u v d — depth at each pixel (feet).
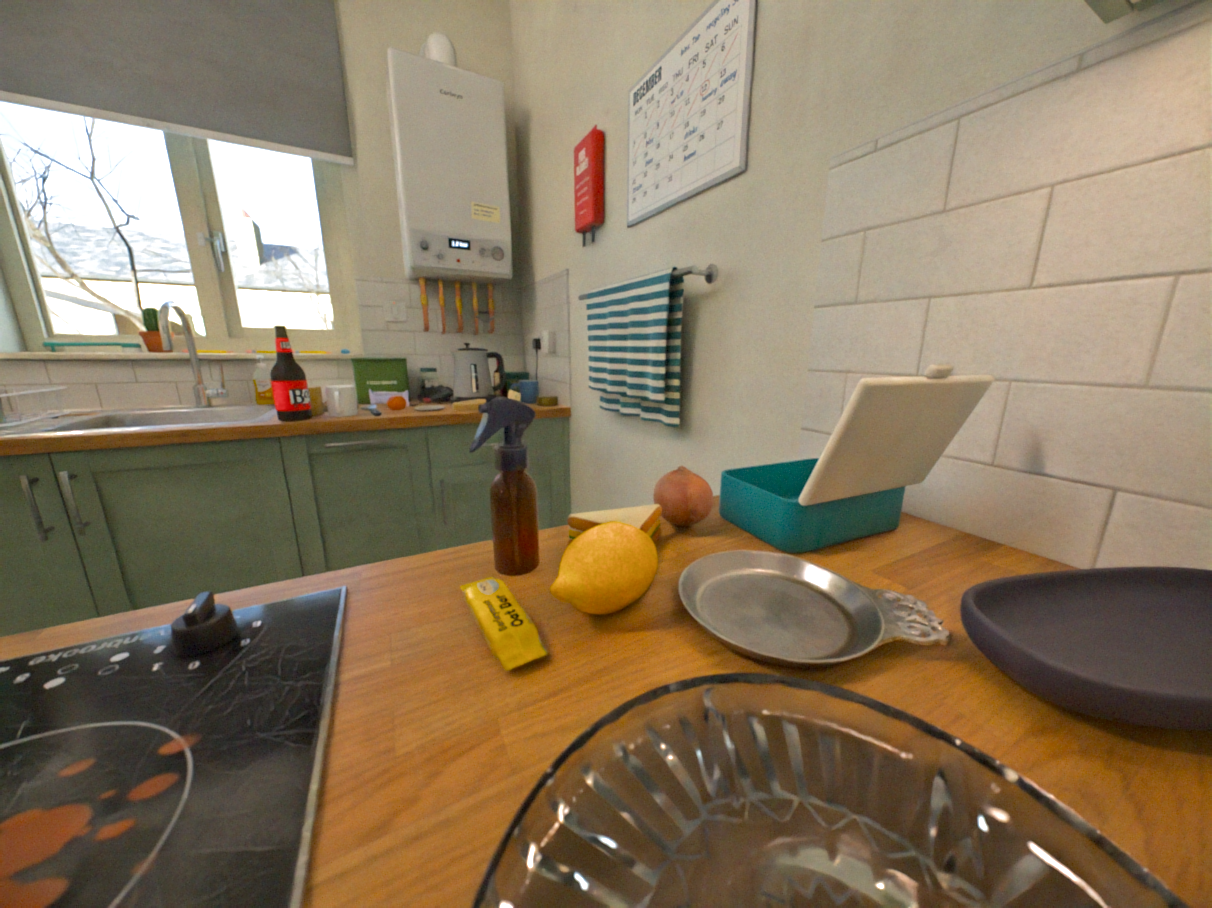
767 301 2.569
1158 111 1.231
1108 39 1.296
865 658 1.029
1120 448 1.363
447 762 0.760
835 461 1.354
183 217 5.167
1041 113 1.441
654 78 3.251
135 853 0.602
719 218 2.847
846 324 2.119
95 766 0.725
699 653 1.040
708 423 3.161
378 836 0.643
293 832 0.630
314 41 5.039
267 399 5.301
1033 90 1.452
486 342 6.695
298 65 5.012
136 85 4.453
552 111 5.059
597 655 1.030
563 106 4.780
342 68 5.248
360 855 0.619
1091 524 1.438
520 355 6.994
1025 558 1.543
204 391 4.967
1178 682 0.901
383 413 4.775
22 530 3.472
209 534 4.057
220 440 3.886
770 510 1.588
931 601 1.269
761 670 0.987
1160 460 1.294
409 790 0.711
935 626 1.055
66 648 1.005
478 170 5.437
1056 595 1.164
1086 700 0.804
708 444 3.186
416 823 0.662
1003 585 1.127
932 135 1.721
